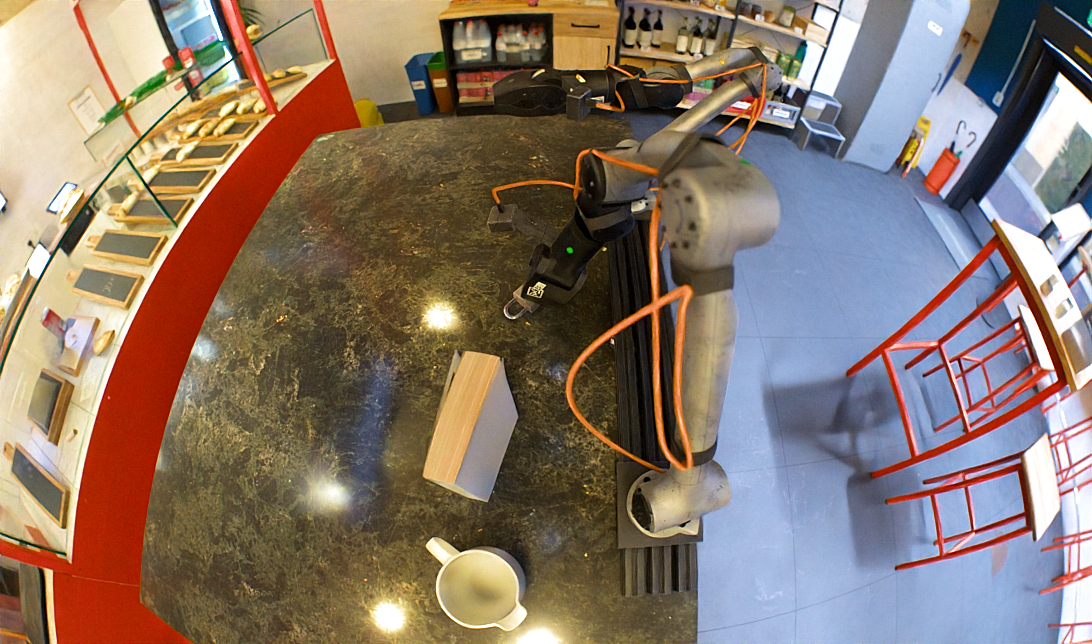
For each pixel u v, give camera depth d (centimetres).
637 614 44.8
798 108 231.5
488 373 42.1
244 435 58.2
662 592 44.6
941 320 161.3
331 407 62.5
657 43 221.1
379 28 221.6
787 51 217.5
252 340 69.9
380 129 114.6
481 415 40.2
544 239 60.9
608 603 46.0
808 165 237.6
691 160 27.6
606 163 42.0
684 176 23.3
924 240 201.3
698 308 28.0
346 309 74.2
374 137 111.7
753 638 90.5
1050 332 39.4
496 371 43.5
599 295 75.7
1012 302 160.8
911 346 121.0
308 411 61.8
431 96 255.3
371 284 77.7
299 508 52.0
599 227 49.2
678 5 181.8
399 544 50.4
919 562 82.0
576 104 50.1
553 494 55.5
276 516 50.6
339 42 226.2
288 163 122.5
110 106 108.3
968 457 113.1
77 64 65.0
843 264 182.9
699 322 28.6
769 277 176.2
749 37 209.5
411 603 45.3
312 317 73.1
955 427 123.7
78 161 95.1
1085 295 193.0
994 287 178.5
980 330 156.2
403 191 94.5
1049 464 41.7
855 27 179.3
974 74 151.5
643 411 61.5
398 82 265.7
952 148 205.3
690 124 67.5
